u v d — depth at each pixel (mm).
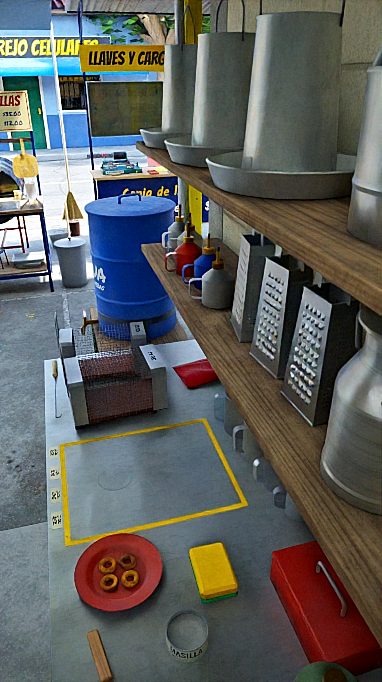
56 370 1653
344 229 561
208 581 928
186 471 1243
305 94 679
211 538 1058
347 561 531
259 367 897
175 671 813
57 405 1500
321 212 634
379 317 535
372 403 536
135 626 883
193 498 1161
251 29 1171
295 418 761
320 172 669
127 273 1989
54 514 1118
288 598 879
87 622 890
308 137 703
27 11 4400
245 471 1241
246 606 917
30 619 1775
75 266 4566
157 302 2089
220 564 962
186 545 1042
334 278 464
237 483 1203
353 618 811
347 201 693
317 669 619
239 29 1240
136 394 1505
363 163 499
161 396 1437
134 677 804
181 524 1092
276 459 679
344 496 603
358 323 627
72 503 1148
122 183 5212
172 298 1210
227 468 1251
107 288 2053
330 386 722
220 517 1109
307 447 700
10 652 1667
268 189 695
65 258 4513
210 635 868
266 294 856
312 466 665
